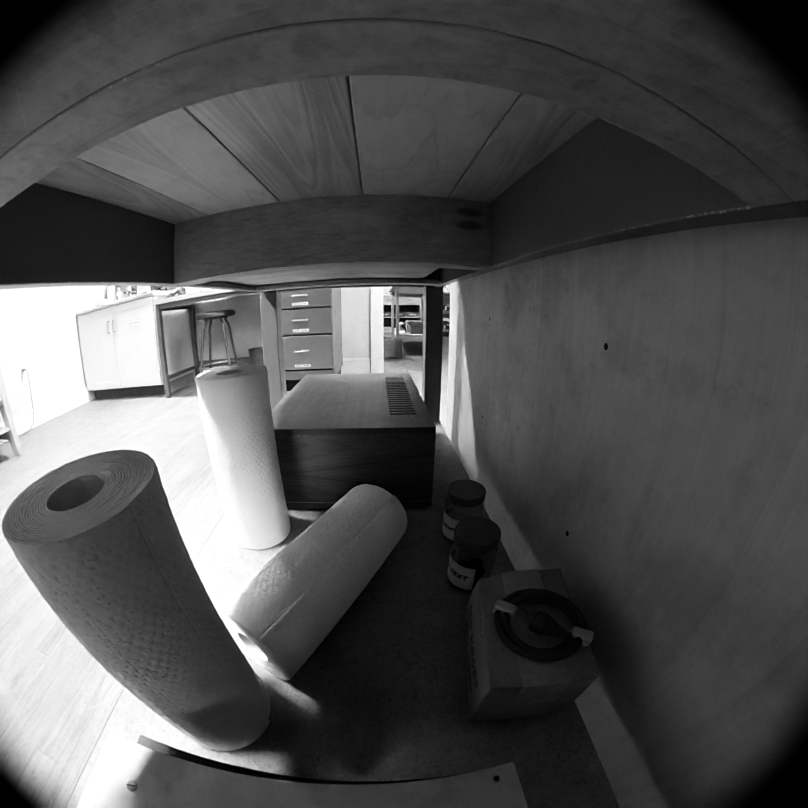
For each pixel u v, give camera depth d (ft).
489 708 0.634
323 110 0.561
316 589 0.939
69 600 0.260
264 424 1.395
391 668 0.910
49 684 0.692
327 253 1.356
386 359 11.465
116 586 0.320
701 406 0.545
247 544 1.482
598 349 0.998
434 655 0.961
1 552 1.364
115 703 0.813
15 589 1.129
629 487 0.830
